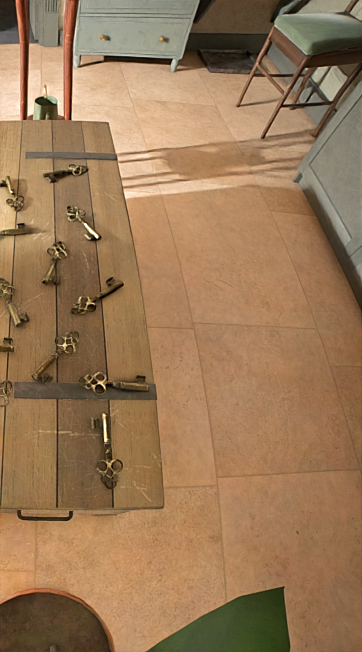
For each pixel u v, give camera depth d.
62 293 0.861
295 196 1.711
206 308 1.415
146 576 1.028
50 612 0.769
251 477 1.133
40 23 2.398
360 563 0.991
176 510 1.106
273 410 1.226
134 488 0.673
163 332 1.375
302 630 0.925
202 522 1.085
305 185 1.704
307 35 1.558
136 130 1.957
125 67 2.346
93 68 2.339
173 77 2.278
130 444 0.709
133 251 0.910
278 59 2.328
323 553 1.011
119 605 0.996
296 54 1.595
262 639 0.307
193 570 1.025
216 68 2.339
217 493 1.120
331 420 1.197
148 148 1.876
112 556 1.059
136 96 2.145
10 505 0.670
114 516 1.110
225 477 1.141
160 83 2.234
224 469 1.151
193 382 1.286
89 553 1.067
